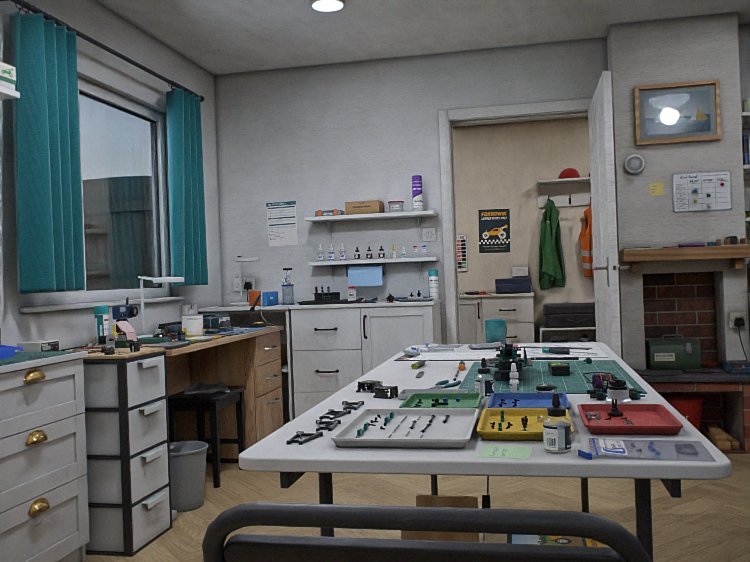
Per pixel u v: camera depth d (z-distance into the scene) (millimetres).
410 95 4776
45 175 2967
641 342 4272
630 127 4276
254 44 4419
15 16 2943
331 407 1569
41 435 2438
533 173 6968
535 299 6972
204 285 4769
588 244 6771
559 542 2356
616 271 3654
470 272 7093
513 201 7007
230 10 3852
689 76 4209
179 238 4150
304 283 4929
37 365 2447
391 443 1173
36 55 2970
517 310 6589
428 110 4753
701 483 3407
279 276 4964
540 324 6964
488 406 1421
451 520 667
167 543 2871
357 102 4847
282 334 4926
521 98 4634
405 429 1298
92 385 2786
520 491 3384
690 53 4208
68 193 3122
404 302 4352
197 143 4399
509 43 4577
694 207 4200
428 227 4758
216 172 5019
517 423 1314
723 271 4180
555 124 6924
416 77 4767
